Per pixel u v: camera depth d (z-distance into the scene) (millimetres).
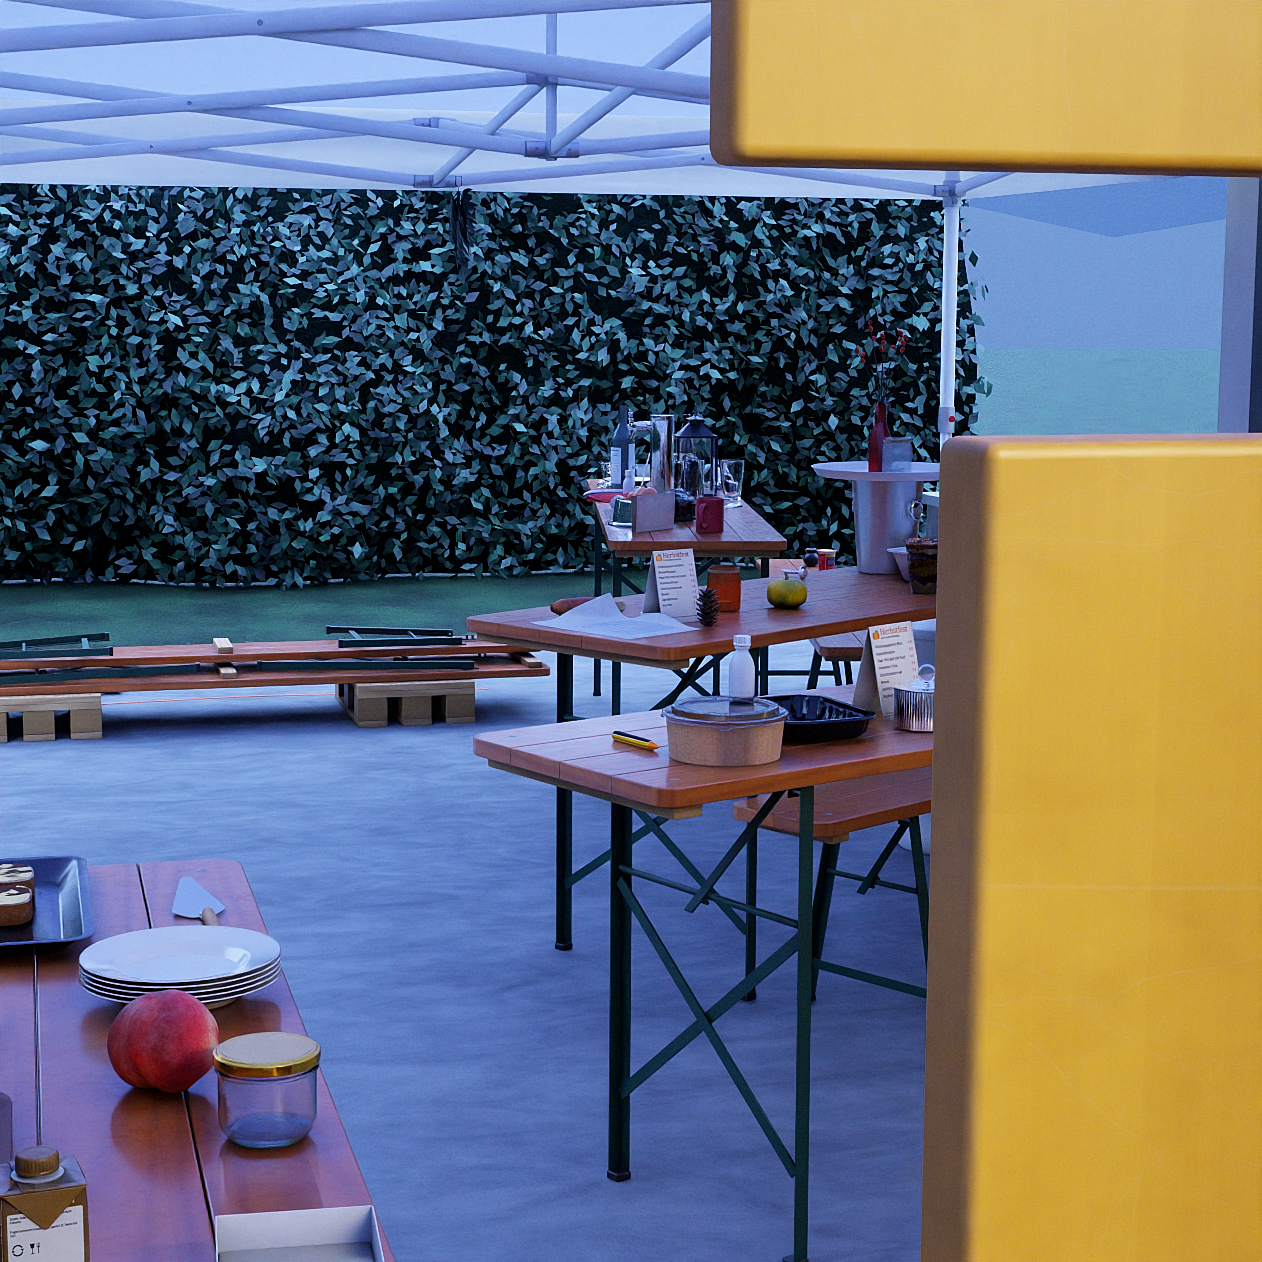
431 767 7092
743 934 4744
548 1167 3833
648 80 4577
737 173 8599
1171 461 261
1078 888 266
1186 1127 274
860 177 8681
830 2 243
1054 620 260
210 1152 1804
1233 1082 274
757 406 12201
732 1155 3892
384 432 11475
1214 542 264
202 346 11159
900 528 5608
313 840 6130
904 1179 3790
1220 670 266
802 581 5486
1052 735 262
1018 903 264
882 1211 3656
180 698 8283
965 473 261
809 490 12349
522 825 6319
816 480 12216
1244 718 268
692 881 5722
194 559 11358
